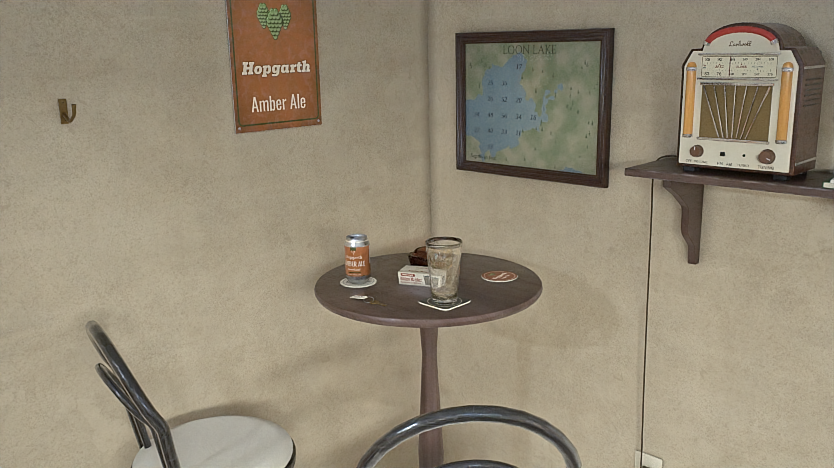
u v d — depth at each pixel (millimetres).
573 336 2392
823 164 1801
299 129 2267
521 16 2312
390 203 2580
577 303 2359
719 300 2039
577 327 2375
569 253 2346
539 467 2588
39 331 1817
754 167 1729
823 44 1755
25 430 1829
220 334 2178
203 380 2161
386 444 1232
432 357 2080
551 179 2315
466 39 2452
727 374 2061
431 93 2623
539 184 2378
